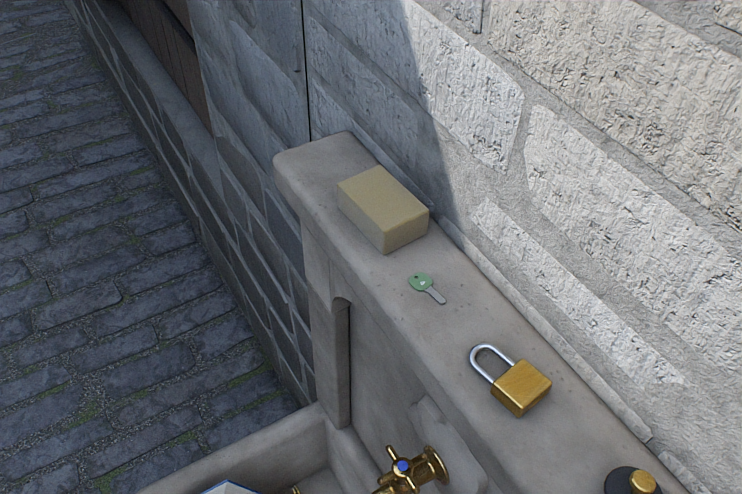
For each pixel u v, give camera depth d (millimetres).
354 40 819
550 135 565
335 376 1140
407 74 735
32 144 3049
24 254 2589
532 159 599
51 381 2196
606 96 492
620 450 599
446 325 693
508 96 594
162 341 2312
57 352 2275
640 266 528
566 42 507
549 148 572
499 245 701
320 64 941
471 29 606
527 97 574
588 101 509
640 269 529
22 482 1967
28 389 2175
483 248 734
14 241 2633
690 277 488
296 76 1037
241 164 1565
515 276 697
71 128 3136
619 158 507
